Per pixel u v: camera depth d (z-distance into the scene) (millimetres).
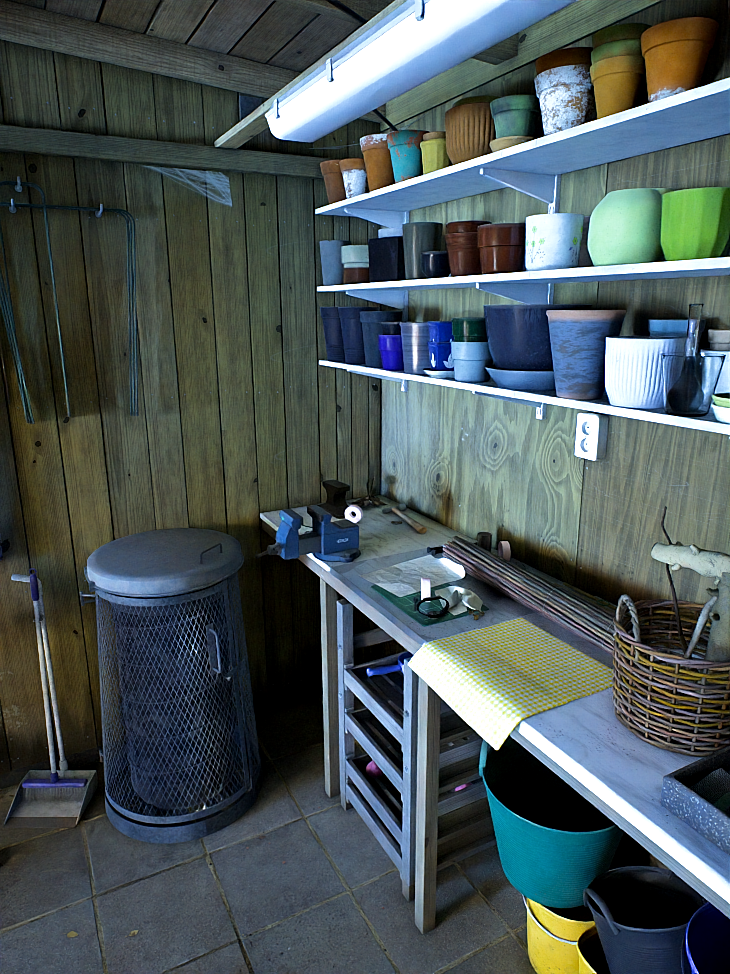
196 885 2121
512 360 1702
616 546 1863
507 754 1944
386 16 1304
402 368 2265
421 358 2122
